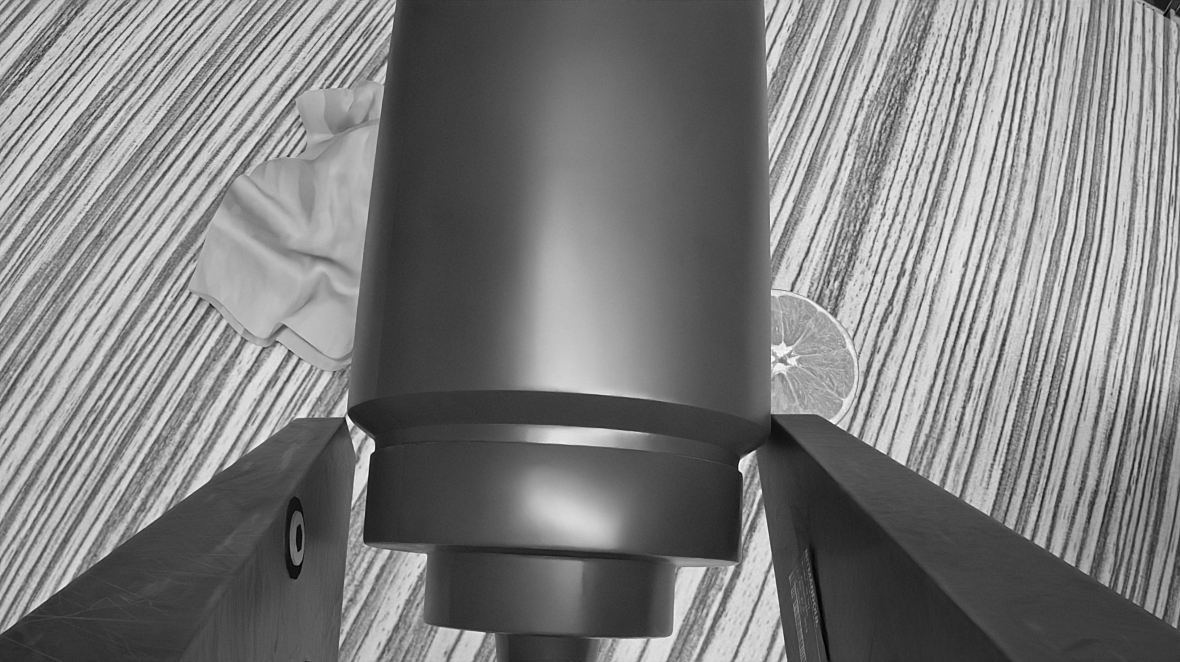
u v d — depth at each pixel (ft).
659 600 0.379
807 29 1.807
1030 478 1.435
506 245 0.354
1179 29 1.921
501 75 0.374
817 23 1.816
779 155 1.669
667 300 0.355
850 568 0.313
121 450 1.367
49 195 1.549
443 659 1.273
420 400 0.355
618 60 0.373
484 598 0.362
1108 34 1.884
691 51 0.386
